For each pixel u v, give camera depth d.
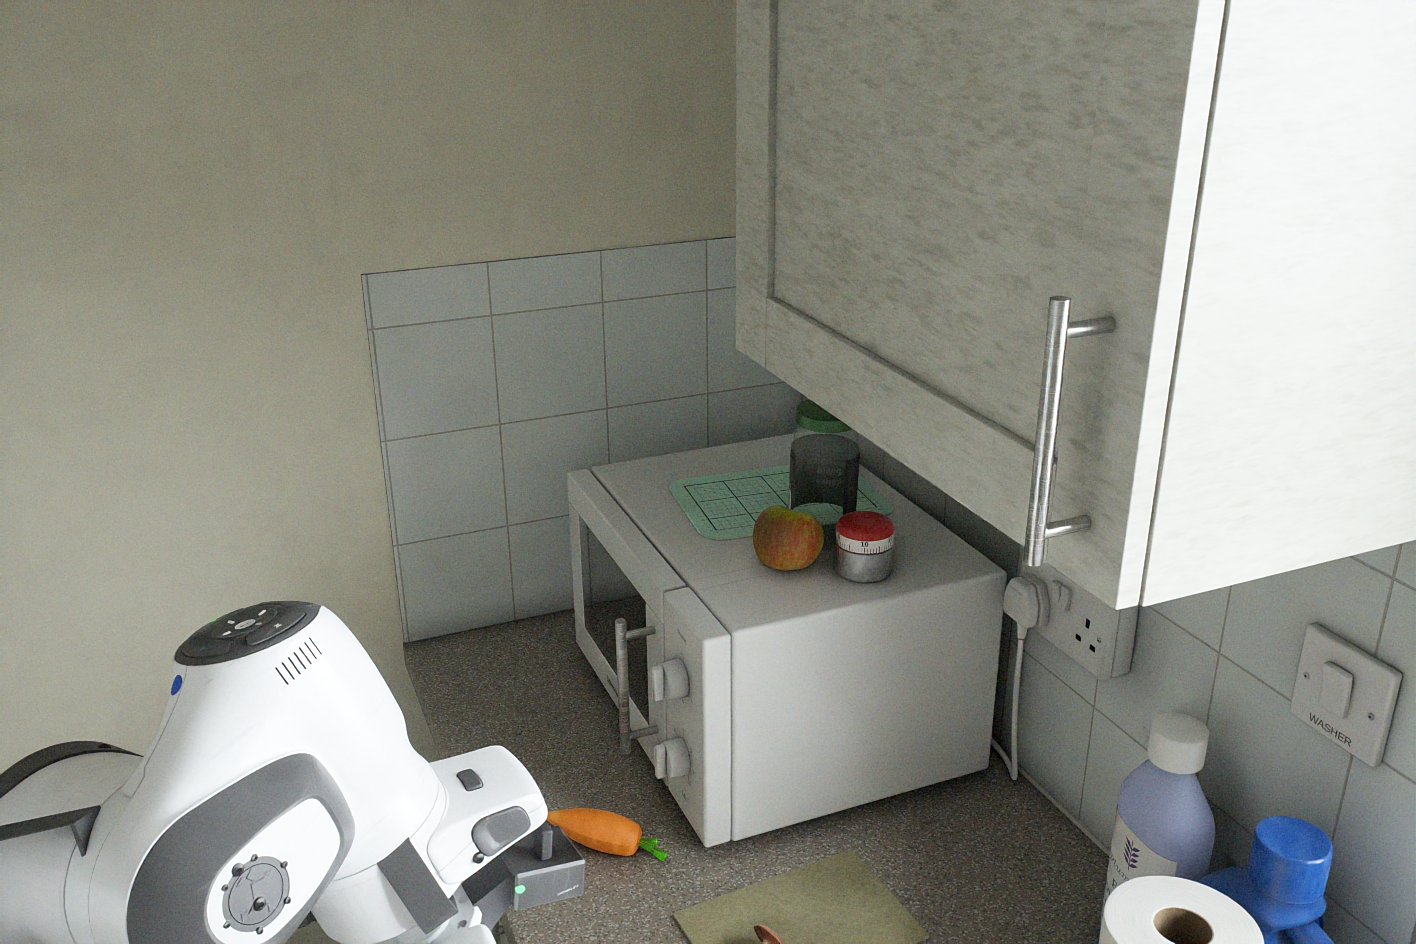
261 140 1.451
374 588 1.707
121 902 0.528
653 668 1.290
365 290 1.551
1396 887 1.003
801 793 1.357
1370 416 0.800
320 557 1.661
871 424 1.026
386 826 0.630
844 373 1.056
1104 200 0.725
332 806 0.587
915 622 1.332
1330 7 0.670
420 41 1.479
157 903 0.528
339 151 1.488
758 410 1.835
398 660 1.761
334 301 1.549
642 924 1.253
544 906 1.277
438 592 1.739
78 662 1.586
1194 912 0.943
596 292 1.670
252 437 1.570
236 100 1.426
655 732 1.422
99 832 0.552
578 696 1.625
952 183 0.878
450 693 1.633
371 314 1.565
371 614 1.720
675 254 1.695
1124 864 1.161
